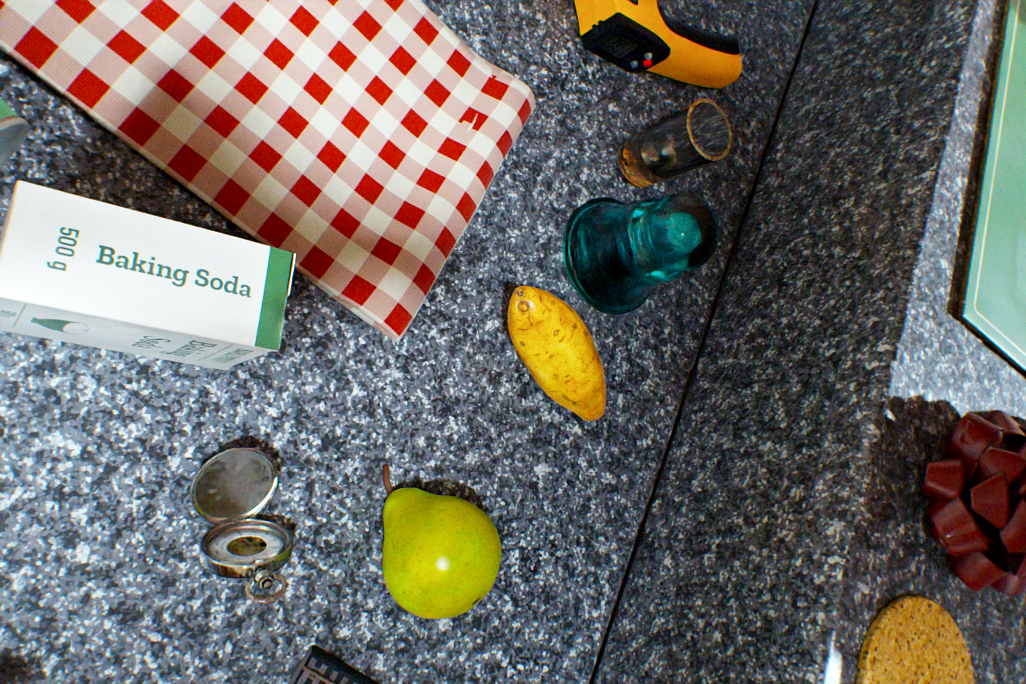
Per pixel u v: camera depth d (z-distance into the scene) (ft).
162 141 1.573
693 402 2.194
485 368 1.904
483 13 2.037
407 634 1.718
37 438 1.415
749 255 2.343
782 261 2.219
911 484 1.607
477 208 1.918
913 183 1.836
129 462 1.485
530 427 1.948
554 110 2.116
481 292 1.926
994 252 1.856
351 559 1.676
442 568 1.541
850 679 1.439
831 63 2.533
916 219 1.773
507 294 1.964
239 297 1.328
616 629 1.978
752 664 1.646
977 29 1.984
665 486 2.107
